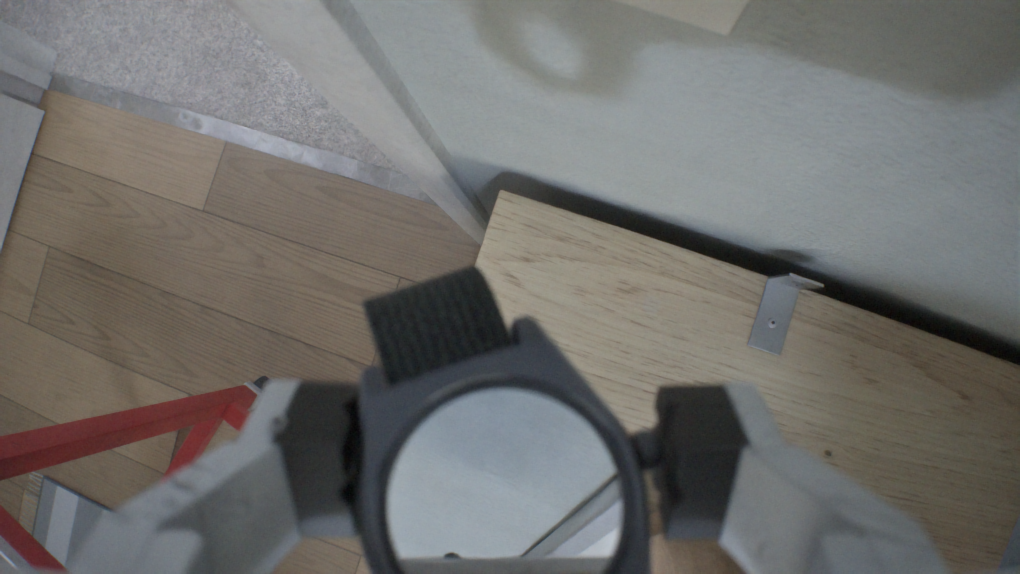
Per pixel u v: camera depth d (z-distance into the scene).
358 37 0.264
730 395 0.096
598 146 0.341
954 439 0.437
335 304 1.290
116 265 1.328
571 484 0.089
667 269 0.458
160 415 0.890
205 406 1.013
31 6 1.374
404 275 1.282
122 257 1.328
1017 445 0.433
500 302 0.465
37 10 1.372
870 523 0.070
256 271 1.304
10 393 1.338
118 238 1.330
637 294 0.458
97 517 1.305
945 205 0.241
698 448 0.086
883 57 0.157
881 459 0.441
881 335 0.445
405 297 0.107
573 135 0.336
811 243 0.388
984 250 0.274
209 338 1.306
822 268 0.449
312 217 1.300
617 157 0.350
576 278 0.462
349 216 1.295
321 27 0.239
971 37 0.132
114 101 1.342
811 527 0.077
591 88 0.259
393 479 0.088
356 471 0.097
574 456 0.091
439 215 1.282
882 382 0.443
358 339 1.284
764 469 0.082
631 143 0.316
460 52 0.266
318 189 1.301
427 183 0.572
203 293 1.311
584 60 0.233
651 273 0.458
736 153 0.277
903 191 0.245
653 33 0.194
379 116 0.359
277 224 1.305
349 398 0.096
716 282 0.455
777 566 0.083
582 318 0.460
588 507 0.089
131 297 1.323
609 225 0.462
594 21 0.199
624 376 0.457
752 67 0.192
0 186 1.279
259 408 0.093
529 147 0.393
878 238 0.324
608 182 0.416
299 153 1.305
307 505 0.091
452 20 0.234
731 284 0.454
